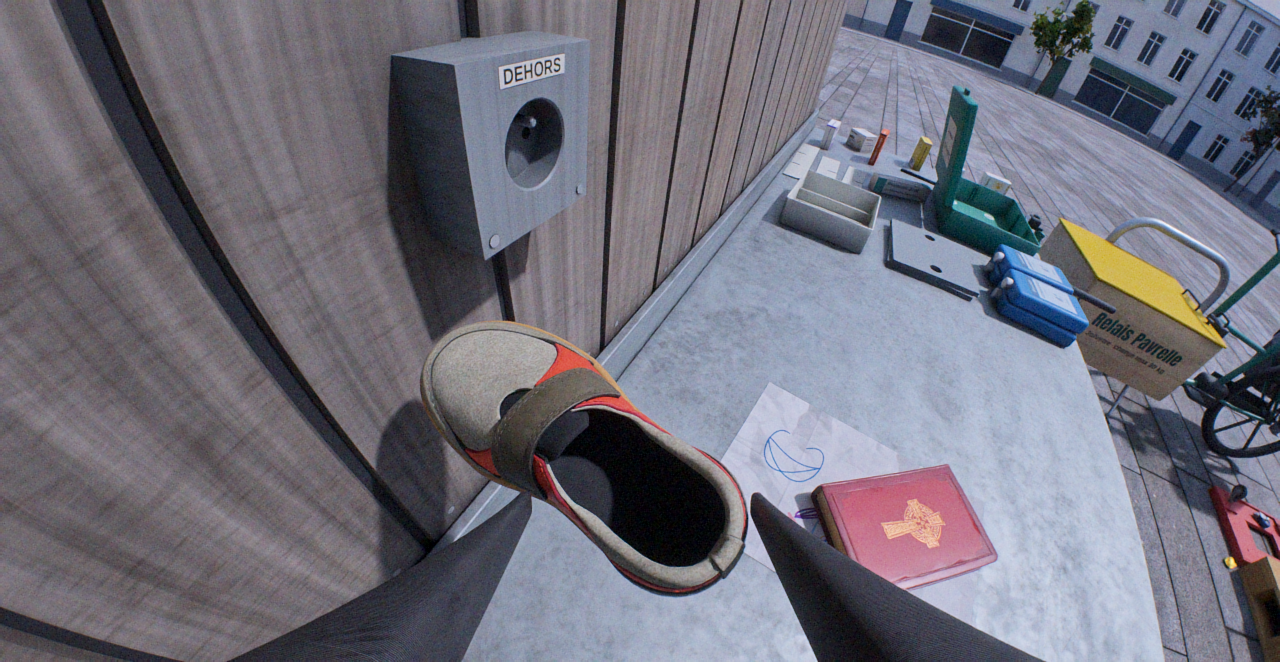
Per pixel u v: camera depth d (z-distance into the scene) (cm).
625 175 33.8
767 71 60.0
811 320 62.2
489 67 13.5
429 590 7.2
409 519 26.4
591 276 36.0
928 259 77.6
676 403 48.4
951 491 40.4
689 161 46.0
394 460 22.3
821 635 7.5
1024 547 39.1
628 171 34.0
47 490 7.4
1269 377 124.4
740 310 61.7
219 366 11.9
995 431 50.7
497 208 17.2
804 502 41.2
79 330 7.6
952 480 41.4
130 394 9.3
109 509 9.3
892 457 46.2
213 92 8.8
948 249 82.4
